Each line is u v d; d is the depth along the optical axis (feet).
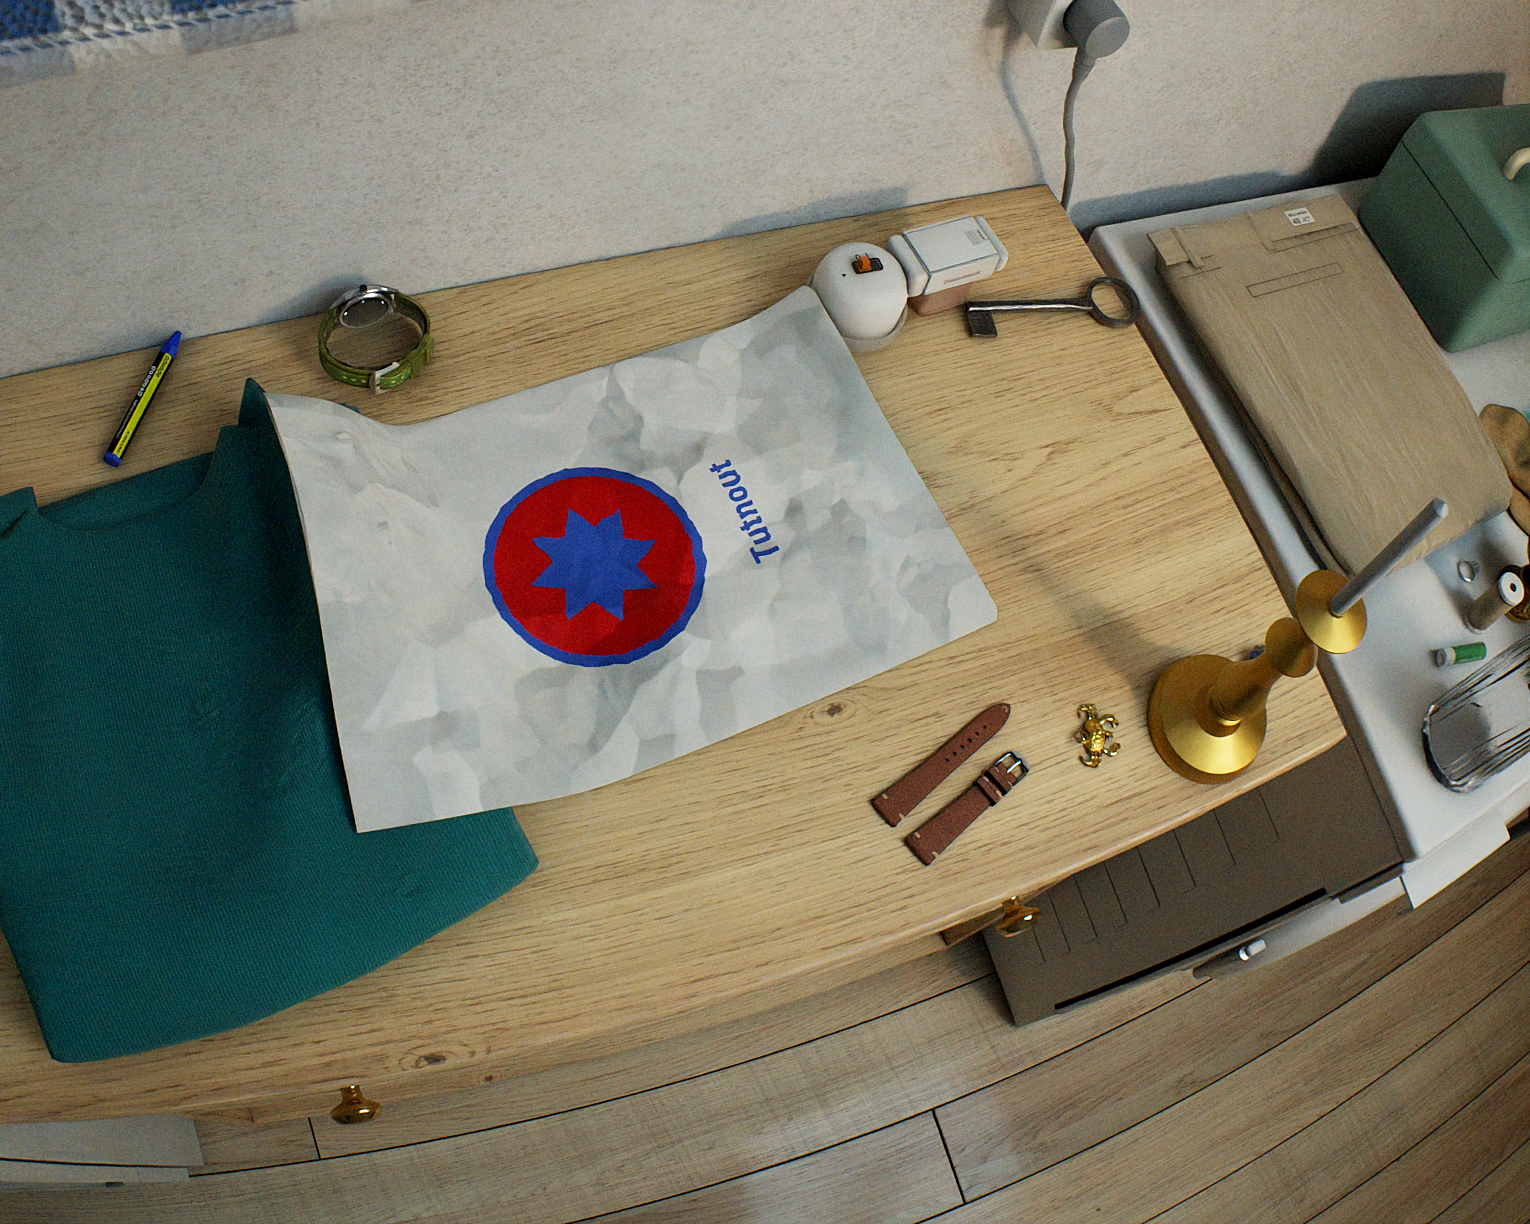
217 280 2.658
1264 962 3.166
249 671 2.236
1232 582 2.506
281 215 2.561
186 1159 3.768
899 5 2.552
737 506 2.577
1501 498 2.665
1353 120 3.390
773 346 2.810
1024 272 3.003
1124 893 3.531
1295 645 1.971
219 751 2.140
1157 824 2.179
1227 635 2.428
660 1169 4.098
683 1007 1.987
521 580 2.457
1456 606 2.574
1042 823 2.187
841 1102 4.272
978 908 2.106
